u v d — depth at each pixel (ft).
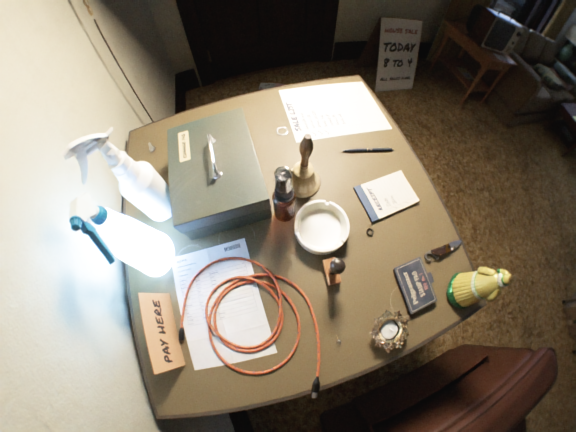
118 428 0.806
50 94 0.999
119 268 1.551
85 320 1.004
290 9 4.429
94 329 1.049
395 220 1.636
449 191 4.365
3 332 0.455
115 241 1.121
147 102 2.929
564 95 4.475
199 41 4.474
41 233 0.859
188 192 1.411
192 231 1.465
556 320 2.966
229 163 1.489
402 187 1.721
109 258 0.942
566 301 2.957
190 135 1.598
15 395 0.366
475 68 5.449
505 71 4.208
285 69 5.931
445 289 1.417
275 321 1.384
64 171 1.136
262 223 1.645
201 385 1.208
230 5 3.986
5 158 0.651
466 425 1.166
